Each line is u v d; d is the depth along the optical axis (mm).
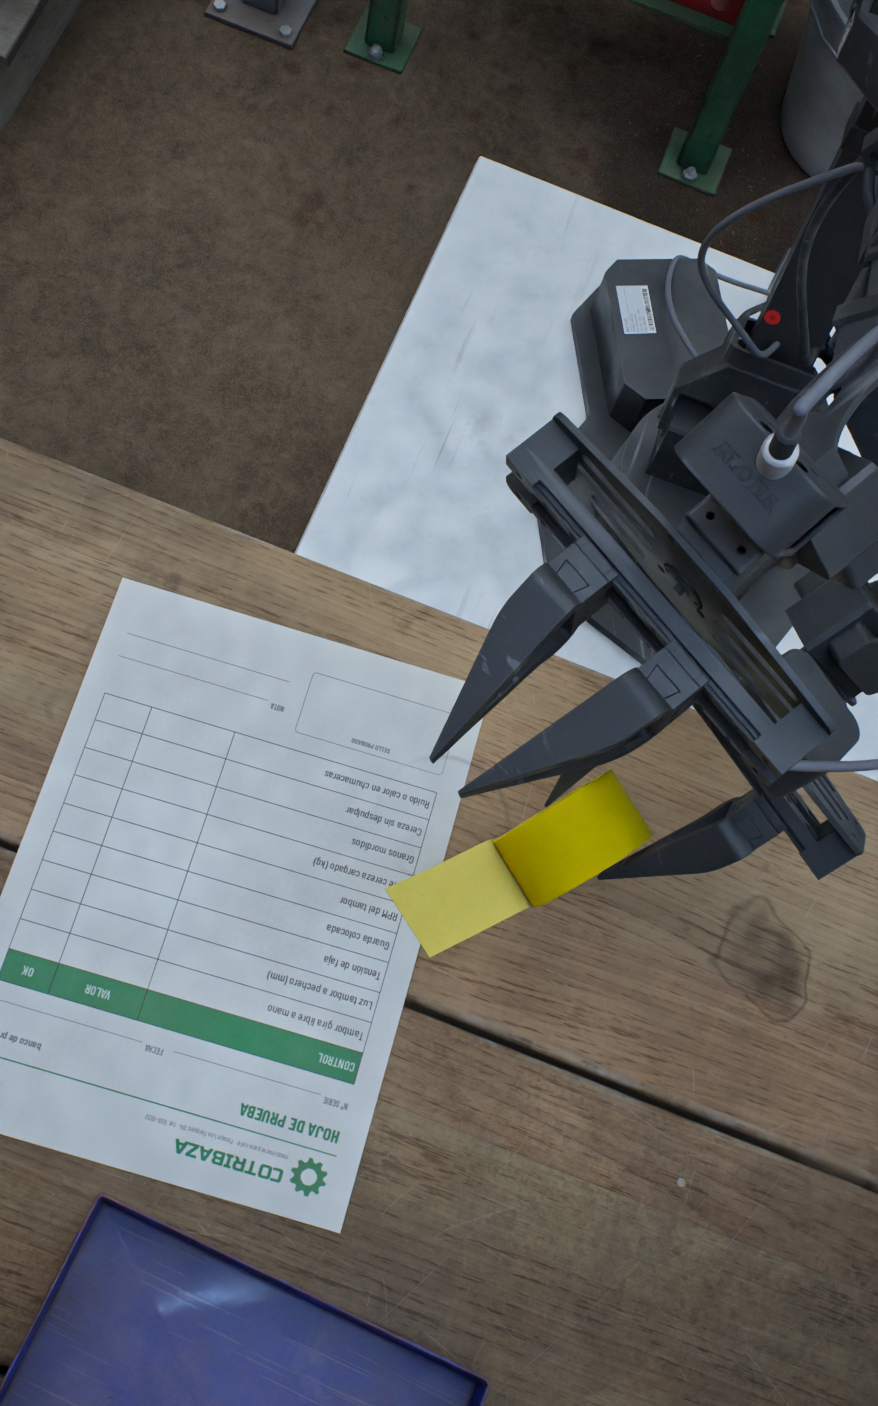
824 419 603
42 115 2098
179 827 889
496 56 2229
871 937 920
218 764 904
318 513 1170
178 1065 845
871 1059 895
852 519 597
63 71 2126
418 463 1195
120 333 2001
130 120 2113
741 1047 888
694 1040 886
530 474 615
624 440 1214
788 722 594
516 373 1233
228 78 2157
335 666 934
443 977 880
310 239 2086
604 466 603
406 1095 855
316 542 1161
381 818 906
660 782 936
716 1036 888
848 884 929
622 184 2181
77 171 2075
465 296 1251
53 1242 808
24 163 2069
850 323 651
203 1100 840
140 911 870
